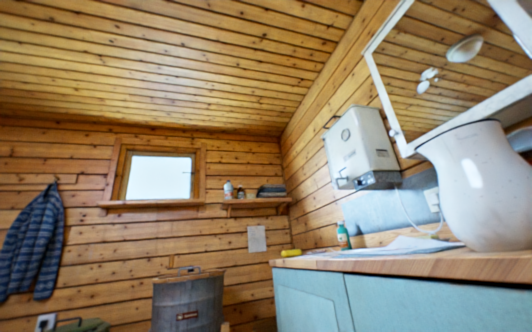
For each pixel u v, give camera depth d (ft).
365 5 3.941
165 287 3.864
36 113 5.767
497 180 0.966
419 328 1.122
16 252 4.540
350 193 4.211
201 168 6.811
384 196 3.332
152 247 5.598
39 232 4.716
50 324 4.430
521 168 0.963
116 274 5.157
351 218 4.054
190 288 3.846
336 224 4.607
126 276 5.200
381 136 3.234
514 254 0.796
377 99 3.605
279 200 6.379
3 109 5.512
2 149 5.461
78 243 5.179
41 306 4.566
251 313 5.679
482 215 0.969
